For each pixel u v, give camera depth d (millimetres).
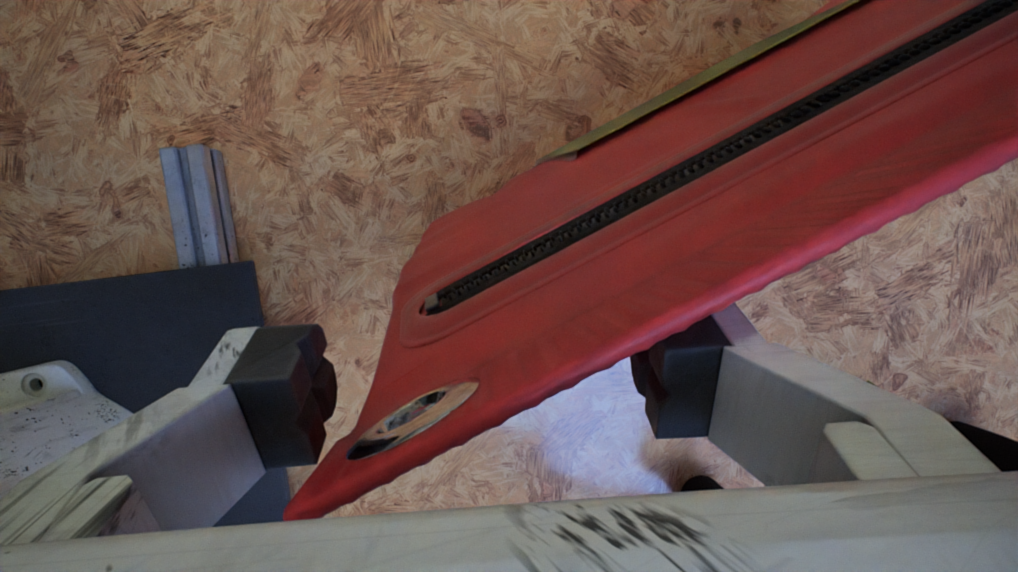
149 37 403
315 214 415
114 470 66
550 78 410
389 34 406
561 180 206
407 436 75
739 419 80
